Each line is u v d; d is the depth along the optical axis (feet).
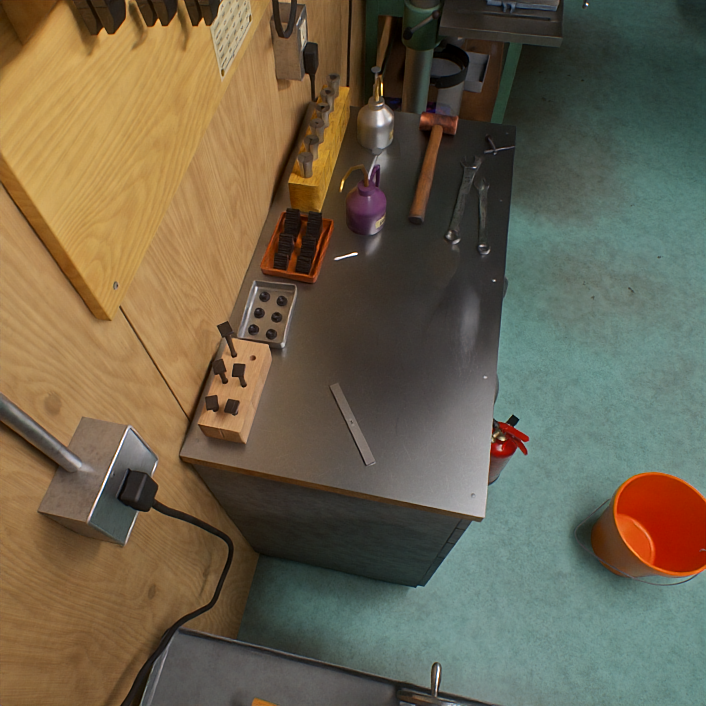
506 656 5.056
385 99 7.867
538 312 6.908
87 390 2.015
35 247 1.622
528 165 8.199
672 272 7.166
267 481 3.150
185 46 2.152
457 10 4.433
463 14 4.385
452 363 3.206
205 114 2.430
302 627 5.213
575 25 9.934
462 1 4.477
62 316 1.800
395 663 5.049
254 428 3.034
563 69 9.313
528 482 5.848
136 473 2.019
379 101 3.904
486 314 3.369
